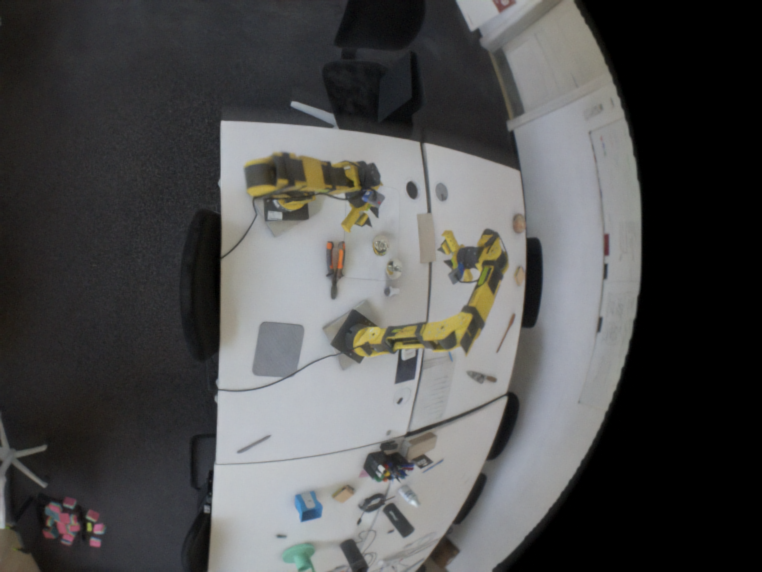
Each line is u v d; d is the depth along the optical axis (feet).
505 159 5.793
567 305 3.561
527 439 3.527
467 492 2.911
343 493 2.969
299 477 3.069
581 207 3.183
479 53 6.008
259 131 3.312
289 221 3.198
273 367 3.154
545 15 2.521
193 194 5.686
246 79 5.825
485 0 4.795
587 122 2.377
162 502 5.305
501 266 1.751
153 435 5.418
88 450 5.381
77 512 5.027
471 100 5.879
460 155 3.347
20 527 4.042
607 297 1.902
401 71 3.452
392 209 3.259
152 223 5.654
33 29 5.925
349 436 3.108
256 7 5.949
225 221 3.254
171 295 5.583
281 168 1.897
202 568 2.895
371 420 3.119
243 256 3.234
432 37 5.986
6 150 5.737
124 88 5.808
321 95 5.816
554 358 3.641
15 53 5.885
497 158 5.789
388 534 2.901
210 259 3.401
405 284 3.219
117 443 5.400
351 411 3.130
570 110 2.993
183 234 5.644
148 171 5.709
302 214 3.153
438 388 3.141
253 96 5.802
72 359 5.503
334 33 5.923
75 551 5.131
